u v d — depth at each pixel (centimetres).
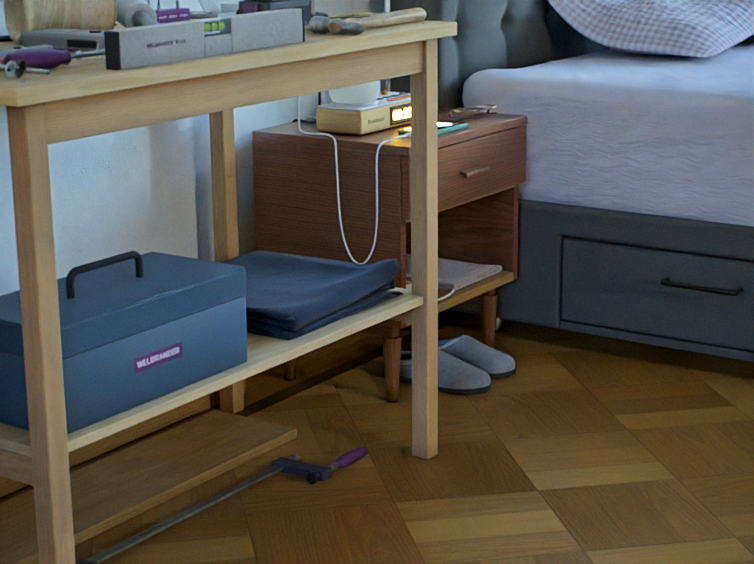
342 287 254.9
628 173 322.6
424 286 268.1
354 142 294.2
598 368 326.5
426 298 268.5
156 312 214.2
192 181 293.7
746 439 284.1
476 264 333.3
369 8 346.0
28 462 199.7
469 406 303.8
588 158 327.6
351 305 260.3
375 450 280.8
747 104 306.3
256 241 313.7
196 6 288.0
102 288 217.9
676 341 320.2
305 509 254.7
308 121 316.6
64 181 265.7
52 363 194.6
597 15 369.8
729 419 294.7
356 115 297.5
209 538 243.8
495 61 357.2
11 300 212.2
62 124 191.4
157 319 214.6
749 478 265.6
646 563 233.0
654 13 367.8
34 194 188.1
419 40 251.5
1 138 252.6
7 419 206.5
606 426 291.8
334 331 248.4
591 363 330.0
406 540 242.2
